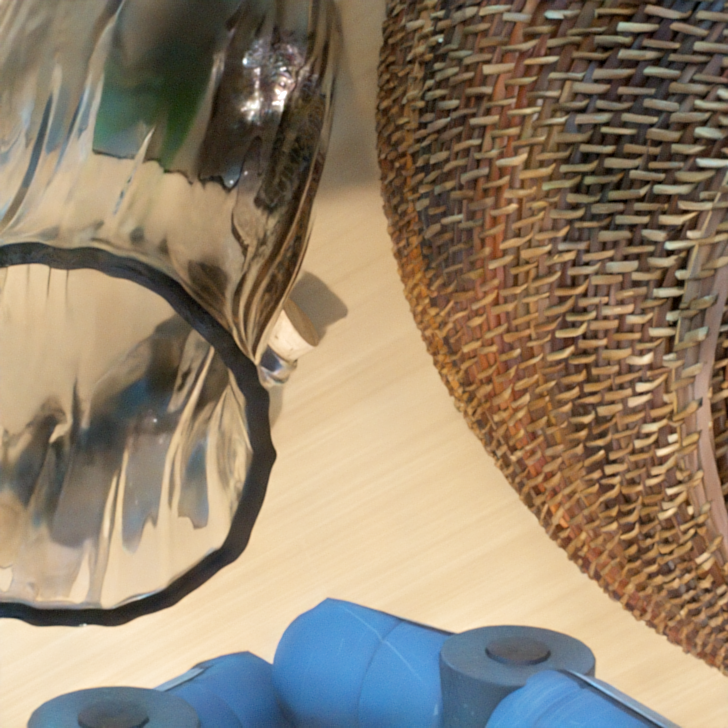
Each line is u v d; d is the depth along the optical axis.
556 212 0.407
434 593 0.570
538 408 0.438
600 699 0.200
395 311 0.532
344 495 0.557
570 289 0.407
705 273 0.368
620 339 0.396
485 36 0.427
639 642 0.576
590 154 0.400
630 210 0.389
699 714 0.586
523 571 0.566
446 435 0.548
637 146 0.385
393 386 0.542
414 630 0.218
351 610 0.223
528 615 0.573
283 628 0.576
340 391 0.543
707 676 0.581
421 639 0.217
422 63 0.457
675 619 0.456
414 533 0.562
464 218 0.437
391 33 0.485
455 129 0.435
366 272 0.527
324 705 0.219
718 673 0.580
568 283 0.411
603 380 0.408
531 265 0.419
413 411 0.545
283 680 0.222
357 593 0.571
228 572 0.569
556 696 0.202
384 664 0.216
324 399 0.544
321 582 0.569
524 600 0.571
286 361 0.511
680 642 0.476
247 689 0.231
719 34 0.373
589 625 0.574
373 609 0.225
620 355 0.398
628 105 0.389
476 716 0.207
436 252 0.457
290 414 0.546
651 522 0.418
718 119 0.369
